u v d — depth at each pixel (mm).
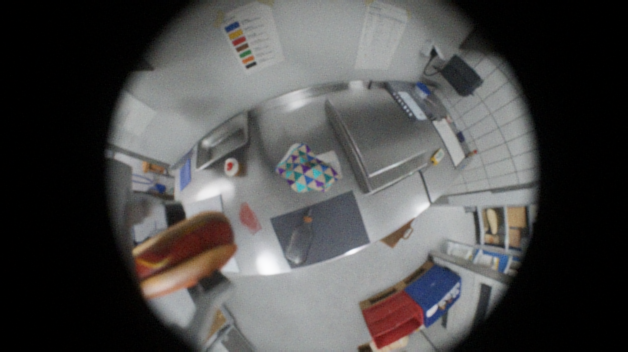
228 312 700
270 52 220
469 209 1107
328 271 1023
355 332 711
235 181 363
